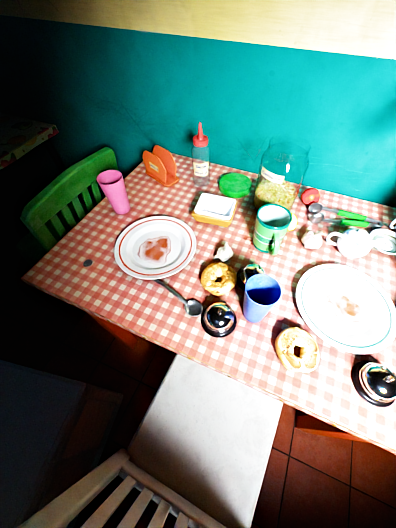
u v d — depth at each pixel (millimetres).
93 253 644
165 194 790
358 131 656
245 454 644
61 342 1240
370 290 562
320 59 572
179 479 614
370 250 653
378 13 484
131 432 1018
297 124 701
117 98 865
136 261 623
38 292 1412
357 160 714
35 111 1077
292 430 1023
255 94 683
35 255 1039
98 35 723
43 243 748
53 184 691
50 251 648
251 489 604
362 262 629
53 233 1114
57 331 1274
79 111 979
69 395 732
